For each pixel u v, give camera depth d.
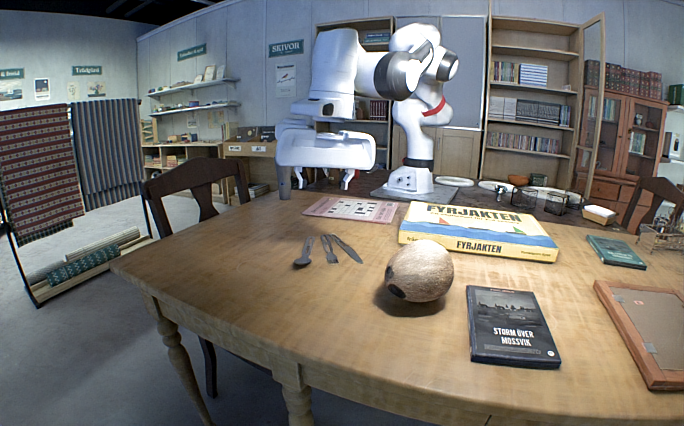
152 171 4.417
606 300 0.440
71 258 1.758
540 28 2.018
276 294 0.523
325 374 0.465
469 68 2.231
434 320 0.456
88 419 0.780
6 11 1.925
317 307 0.491
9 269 1.680
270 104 3.442
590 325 0.402
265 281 0.564
